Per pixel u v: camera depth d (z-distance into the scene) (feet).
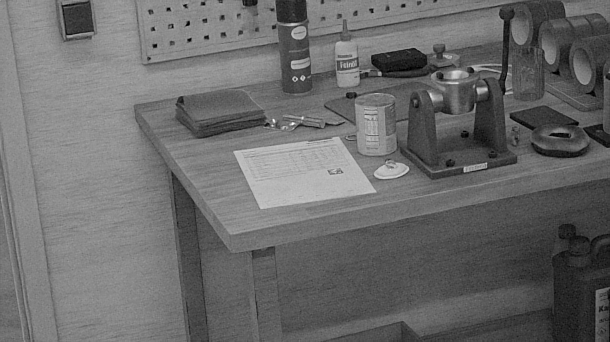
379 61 10.216
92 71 9.920
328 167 8.696
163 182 10.374
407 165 8.644
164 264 10.602
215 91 9.698
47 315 10.394
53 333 10.458
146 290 10.629
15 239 10.188
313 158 8.854
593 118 9.156
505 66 8.556
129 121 10.131
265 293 8.296
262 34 10.161
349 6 10.299
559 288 10.713
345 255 11.068
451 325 11.607
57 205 10.176
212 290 10.804
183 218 10.209
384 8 10.392
